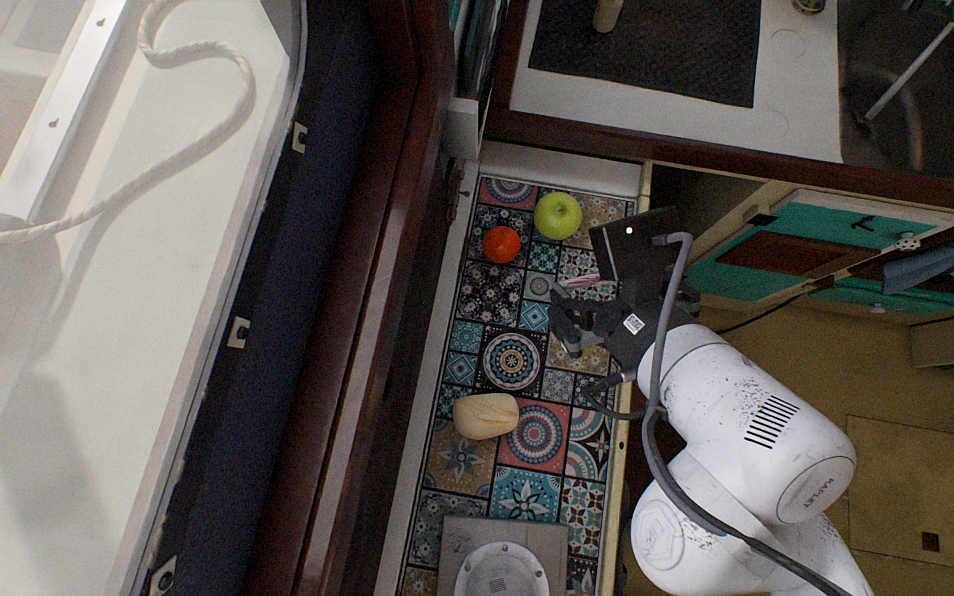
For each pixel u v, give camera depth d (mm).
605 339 430
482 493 685
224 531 304
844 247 982
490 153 825
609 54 835
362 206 421
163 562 245
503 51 784
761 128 808
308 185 339
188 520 261
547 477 692
